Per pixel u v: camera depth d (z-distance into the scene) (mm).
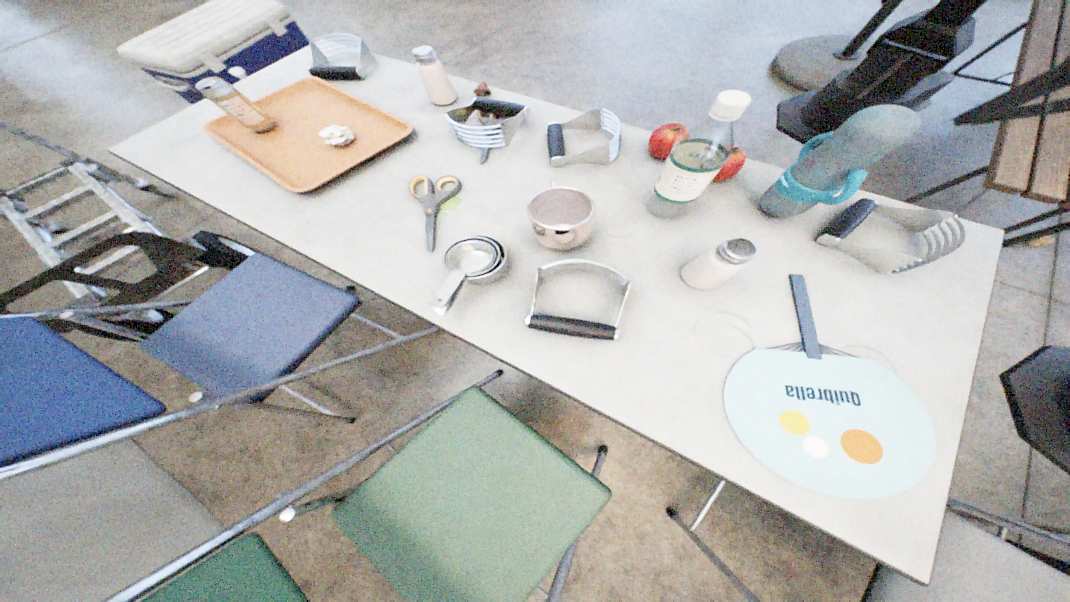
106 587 641
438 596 475
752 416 348
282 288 736
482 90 625
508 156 559
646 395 365
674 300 418
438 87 593
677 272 437
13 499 702
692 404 359
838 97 489
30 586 588
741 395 359
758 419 347
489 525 512
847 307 403
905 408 345
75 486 788
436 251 472
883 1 1430
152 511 815
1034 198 813
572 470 543
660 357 385
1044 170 830
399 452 569
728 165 462
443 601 472
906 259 384
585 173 532
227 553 363
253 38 1496
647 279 434
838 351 379
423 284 446
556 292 431
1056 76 221
